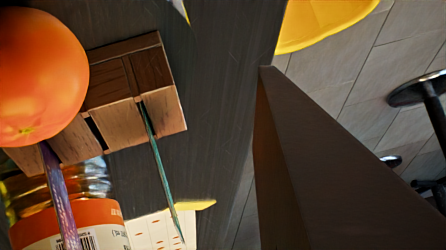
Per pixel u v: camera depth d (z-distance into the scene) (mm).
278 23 536
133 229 873
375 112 4292
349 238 71
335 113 4125
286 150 82
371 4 1927
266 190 92
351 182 78
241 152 750
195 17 497
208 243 1034
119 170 701
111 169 693
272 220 89
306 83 3653
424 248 70
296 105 89
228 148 730
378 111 4292
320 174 79
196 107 624
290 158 81
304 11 2026
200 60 552
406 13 3286
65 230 491
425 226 72
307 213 73
